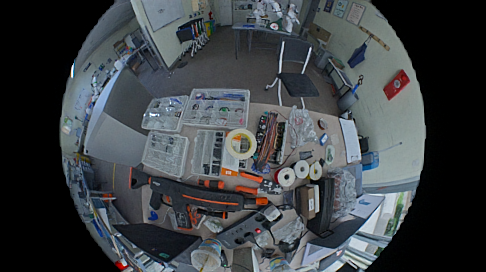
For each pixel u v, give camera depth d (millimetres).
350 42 715
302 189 333
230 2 1856
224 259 216
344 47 946
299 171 340
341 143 436
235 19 2742
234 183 383
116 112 344
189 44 1926
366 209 136
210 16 2278
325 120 464
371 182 587
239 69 1641
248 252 234
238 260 191
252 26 1064
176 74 1670
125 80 462
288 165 406
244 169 403
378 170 513
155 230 213
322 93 1509
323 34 1283
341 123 474
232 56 1823
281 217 294
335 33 979
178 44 1669
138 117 622
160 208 315
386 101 393
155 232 196
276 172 379
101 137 262
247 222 292
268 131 405
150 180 324
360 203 208
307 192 296
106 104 240
